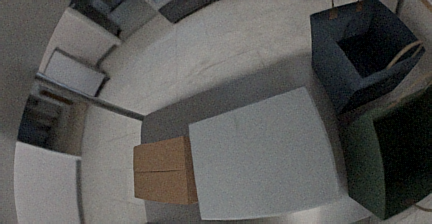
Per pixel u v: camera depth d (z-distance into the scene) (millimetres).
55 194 1154
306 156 258
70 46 1925
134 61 1662
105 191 1205
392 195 160
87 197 1375
